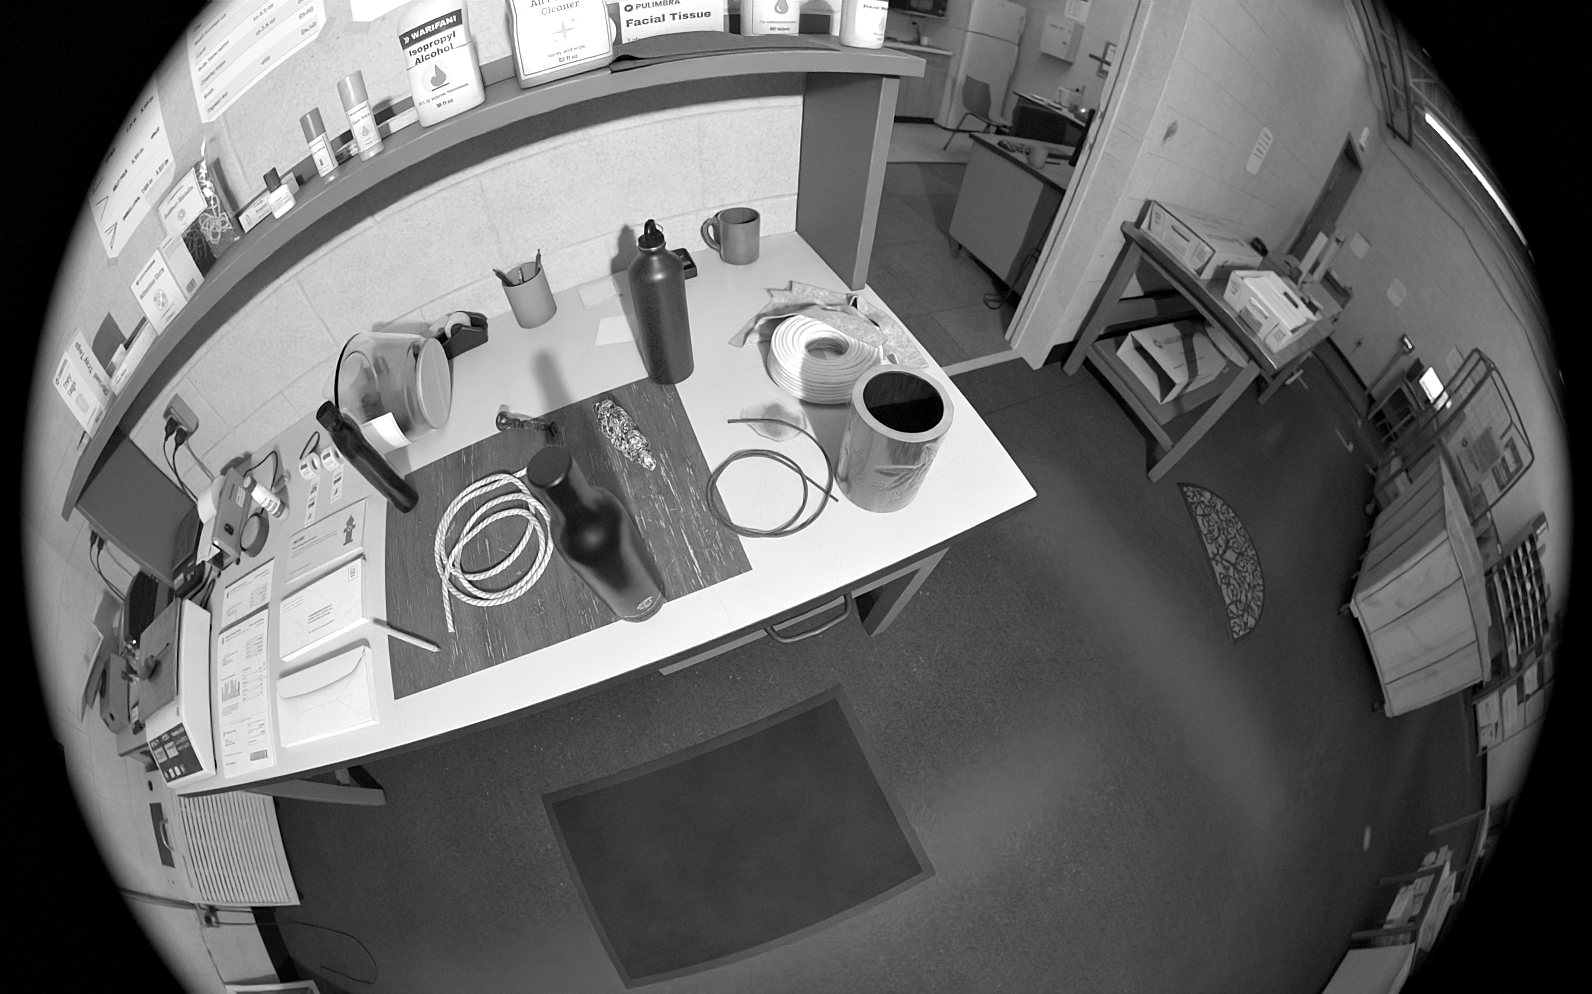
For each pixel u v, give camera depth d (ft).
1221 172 3.745
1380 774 2.856
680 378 2.269
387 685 1.467
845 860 3.340
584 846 3.231
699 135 2.231
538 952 2.632
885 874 3.277
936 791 3.678
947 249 7.880
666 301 1.870
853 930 3.030
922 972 2.792
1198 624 4.480
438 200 1.778
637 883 3.119
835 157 2.246
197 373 1.251
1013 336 6.410
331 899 2.231
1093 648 4.352
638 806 3.472
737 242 2.676
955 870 3.304
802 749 3.818
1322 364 8.650
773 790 3.630
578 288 2.672
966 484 2.092
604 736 3.776
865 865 3.319
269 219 0.876
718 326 2.530
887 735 3.929
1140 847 3.251
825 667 4.218
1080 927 2.886
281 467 1.954
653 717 3.902
